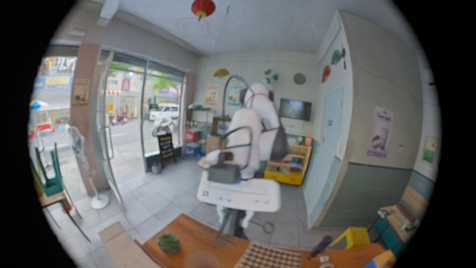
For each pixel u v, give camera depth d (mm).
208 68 3191
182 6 1082
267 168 2789
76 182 889
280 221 1457
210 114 3348
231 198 258
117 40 1031
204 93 3337
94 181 1051
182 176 2501
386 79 586
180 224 421
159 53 2014
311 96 2355
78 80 642
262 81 2724
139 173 2173
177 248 260
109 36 846
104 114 843
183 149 3388
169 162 3018
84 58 605
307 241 1000
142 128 2139
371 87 731
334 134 1325
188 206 1641
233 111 3093
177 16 1312
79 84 682
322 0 627
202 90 3349
